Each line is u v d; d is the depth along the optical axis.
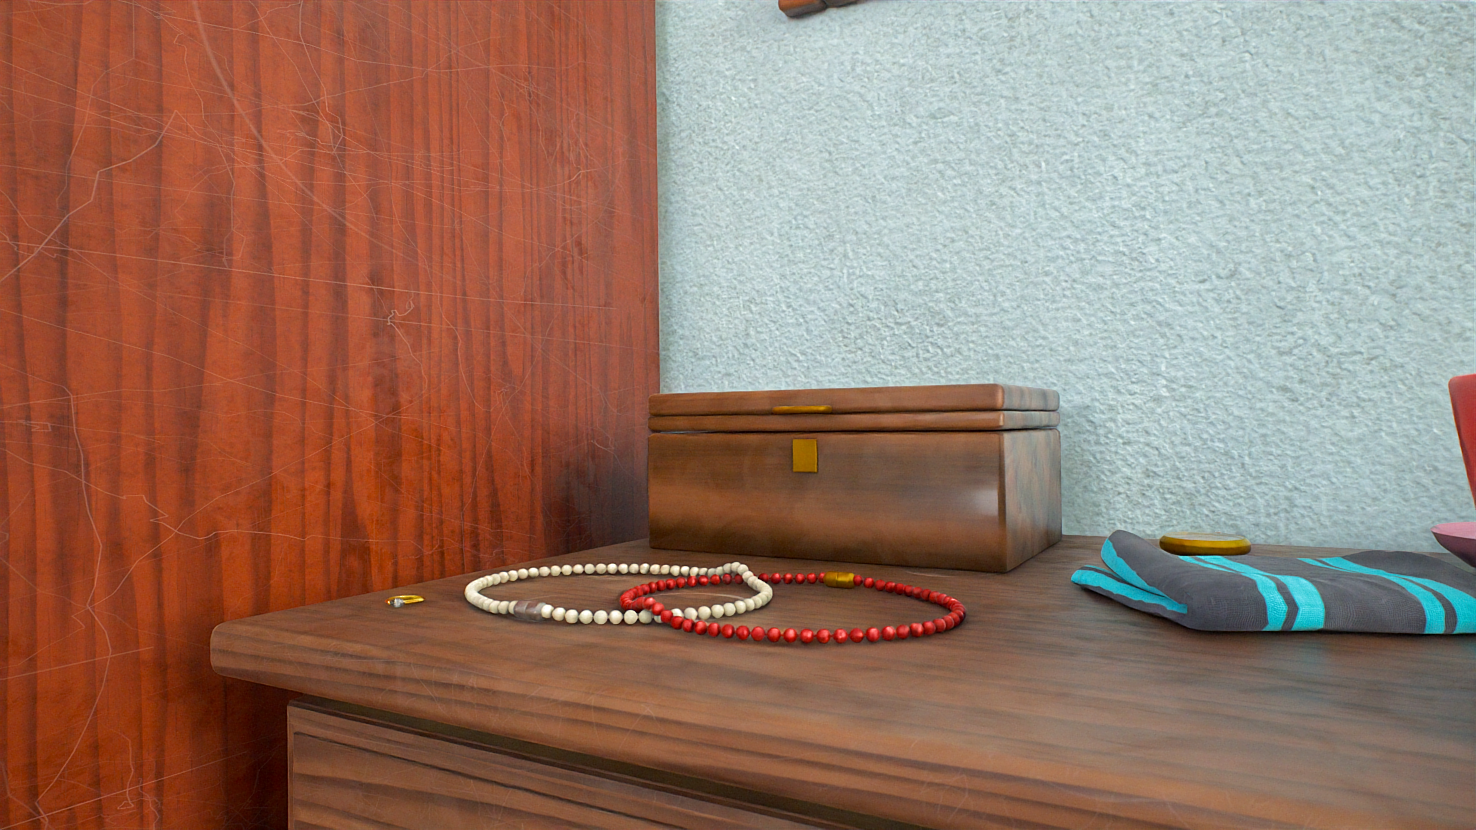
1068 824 0.225
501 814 0.340
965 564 0.517
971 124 0.741
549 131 0.734
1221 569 0.407
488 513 0.671
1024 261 0.721
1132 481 0.682
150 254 0.471
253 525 0.516
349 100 0.574
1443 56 0.589
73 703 0.438
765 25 0.835
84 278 0.445
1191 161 0.662
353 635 0.379
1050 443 0.612
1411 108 0.598
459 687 0.329
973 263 0.741
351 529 0.571
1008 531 0.512
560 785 0.329
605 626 0.390
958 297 0.747
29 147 0.426
